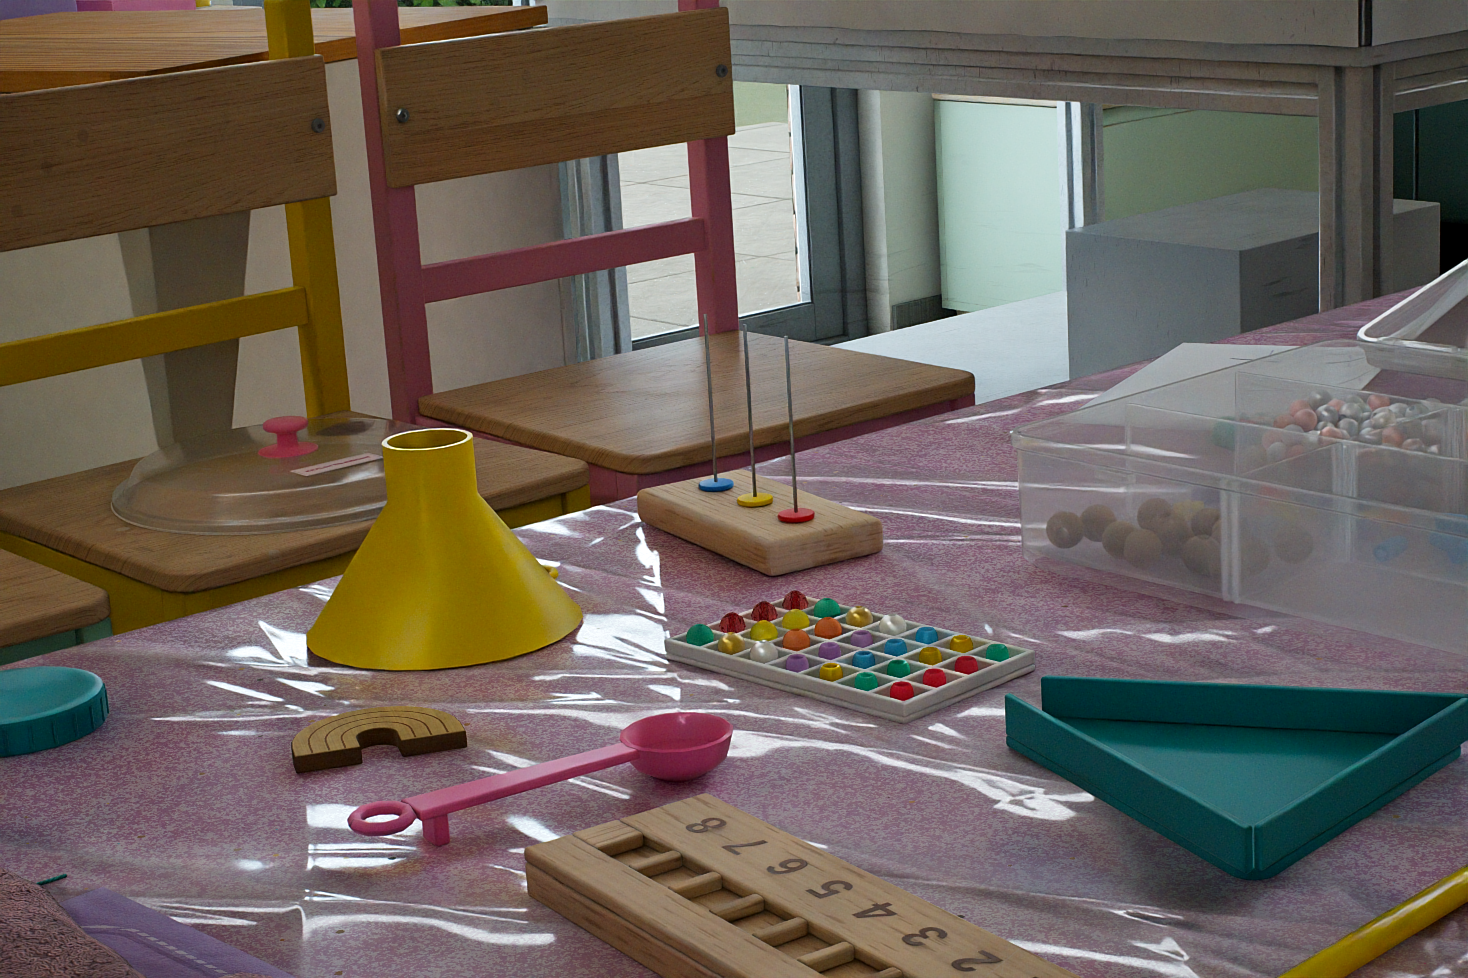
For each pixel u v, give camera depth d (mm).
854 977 521
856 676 702
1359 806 602
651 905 553
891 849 605
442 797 625
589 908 567
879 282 4855
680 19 2620
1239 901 565
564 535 885
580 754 647
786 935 538
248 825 644
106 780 681
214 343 2498
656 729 669
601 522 898
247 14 3035
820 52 2942
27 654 1896
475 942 569
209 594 1987
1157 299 3145
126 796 669
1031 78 2717
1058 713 674
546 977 550
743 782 652
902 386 2428
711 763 650
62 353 2286
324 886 604
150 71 2398
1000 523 867
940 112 4795
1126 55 2583
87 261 2469
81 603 1900
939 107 4794
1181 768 635
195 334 2373
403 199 2473
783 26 2966
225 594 2004
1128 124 4561
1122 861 590
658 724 670
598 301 3369
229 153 2343
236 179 2352
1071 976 508
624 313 3398
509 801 649
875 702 691
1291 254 3093
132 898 604
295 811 652
